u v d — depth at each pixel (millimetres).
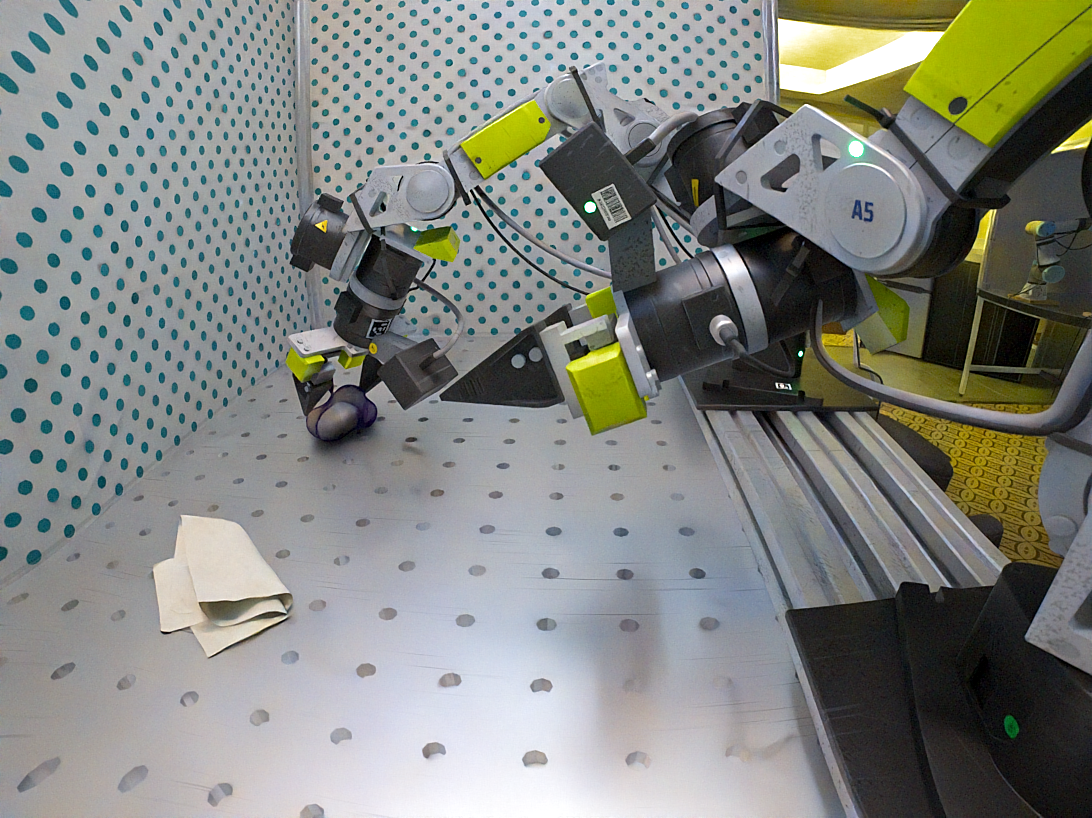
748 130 246
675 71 745
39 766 220
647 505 462
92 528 409
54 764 224
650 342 263
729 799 213
